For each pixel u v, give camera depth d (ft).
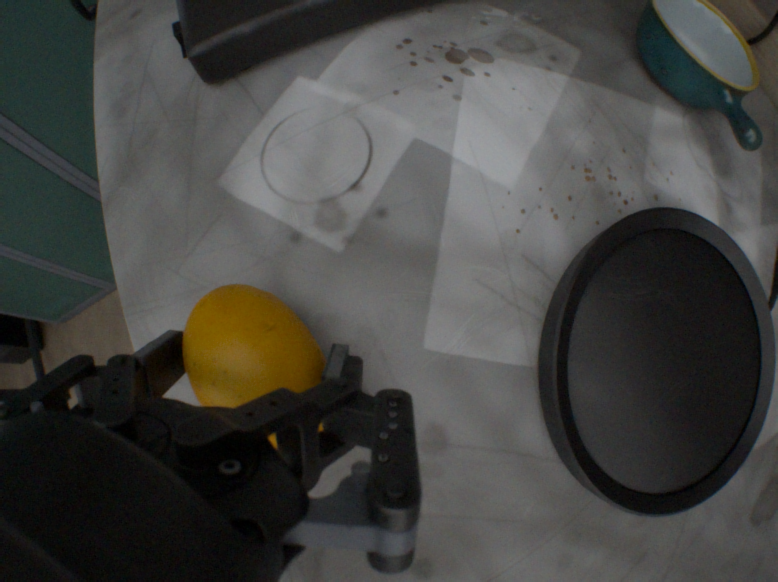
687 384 0.632
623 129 0.771
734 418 0.619
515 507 0.650
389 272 0.716
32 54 1.059
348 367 0.538
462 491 0.656
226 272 0.715
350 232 0.727
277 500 0.267
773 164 0.775
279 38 0.714
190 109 0.774
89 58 1.327
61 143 1.675
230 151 0.755
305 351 0.558
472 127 0.763
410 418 0.392
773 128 0.798
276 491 0.275
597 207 0.739
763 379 0.625
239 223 0.730
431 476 0.661
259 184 0.743
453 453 0.667
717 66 0.754
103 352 3.655
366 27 0.808
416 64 0.786
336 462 0.664
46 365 3.614
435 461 0.665
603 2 0.845
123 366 0.427
